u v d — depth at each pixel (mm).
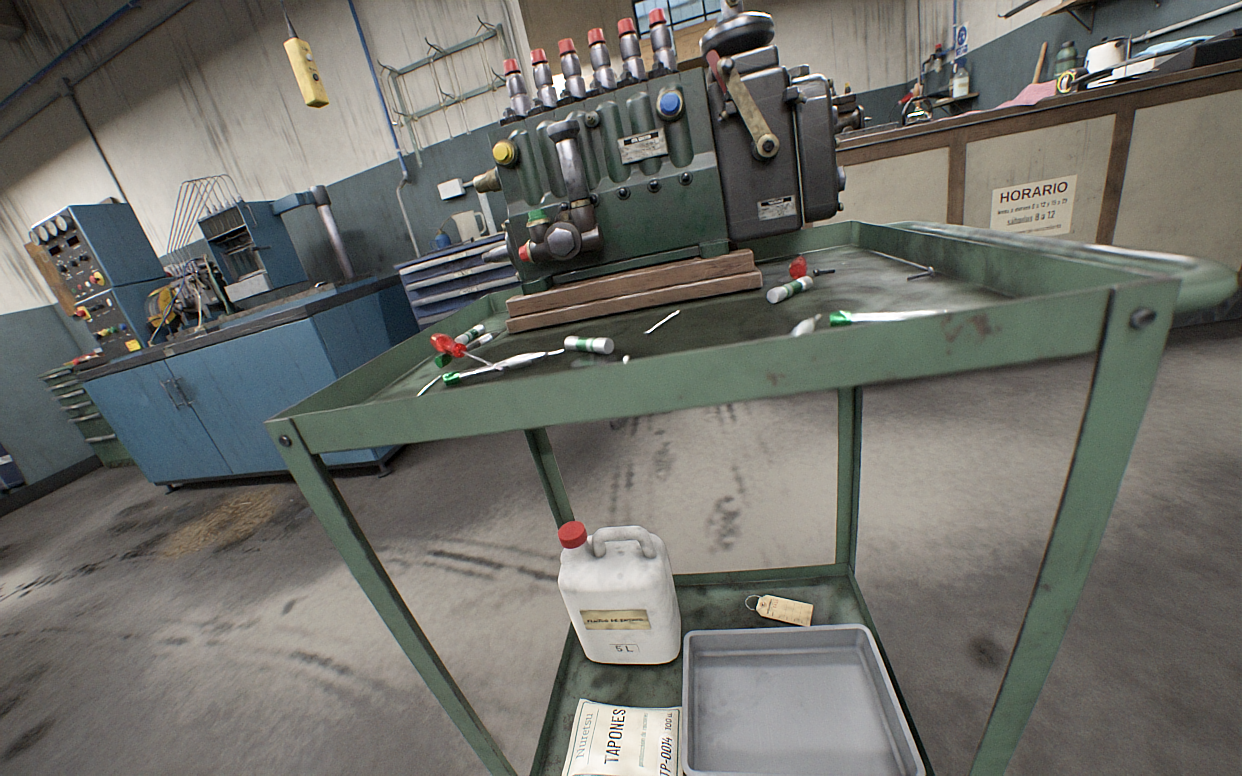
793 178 427
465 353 418
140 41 2188
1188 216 1342
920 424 1381
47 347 3165
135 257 2145
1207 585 686
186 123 2352
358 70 2080
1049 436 1159
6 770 890
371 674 984
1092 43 1865
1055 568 242
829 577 815
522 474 1721
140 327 2139
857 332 210
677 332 380
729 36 396
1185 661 599
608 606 685
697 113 428
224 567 1550
